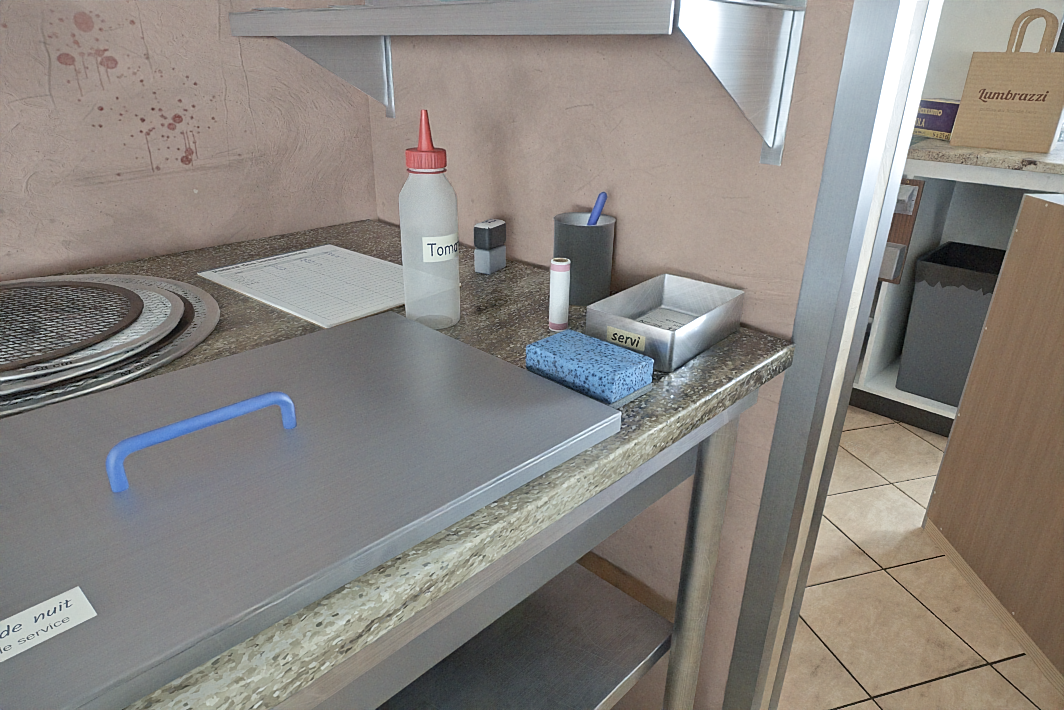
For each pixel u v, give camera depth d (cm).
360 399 57.2
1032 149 203.6
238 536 40.9
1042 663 142.8
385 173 122.6
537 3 60.2
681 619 90.2
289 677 35.8
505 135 99.5
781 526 85.8
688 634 90.4
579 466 51.9
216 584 37.3
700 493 81.8
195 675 34.0
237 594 36.6
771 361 71.5
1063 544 137.8
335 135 117.3
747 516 89.2
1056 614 139.3
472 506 46.1
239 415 49.3
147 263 98.3
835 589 164.8
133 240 99.4
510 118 97.9
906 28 64.1
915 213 212.2
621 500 69.1
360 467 47.9
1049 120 199.2
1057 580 139.2
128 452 44.4
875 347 237.3
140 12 91.7
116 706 31.9
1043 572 143.0
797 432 80.5
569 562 65.2
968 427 168.0
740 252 79.1
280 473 47.1
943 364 224.6
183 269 95.9
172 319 72.5
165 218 101.6
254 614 36.0
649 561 104.2
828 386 79.6
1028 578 147.2
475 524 45.3
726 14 59.1
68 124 89.7
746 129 74.4
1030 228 148.3
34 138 87.5
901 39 64.0
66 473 46.6
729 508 90.8
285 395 51.6
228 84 102.4
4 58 83.1
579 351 63.3
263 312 80.9
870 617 156.7
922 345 227.2
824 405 80.7
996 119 207.0
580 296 84.4
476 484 46.3
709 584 87.2
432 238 72.1
